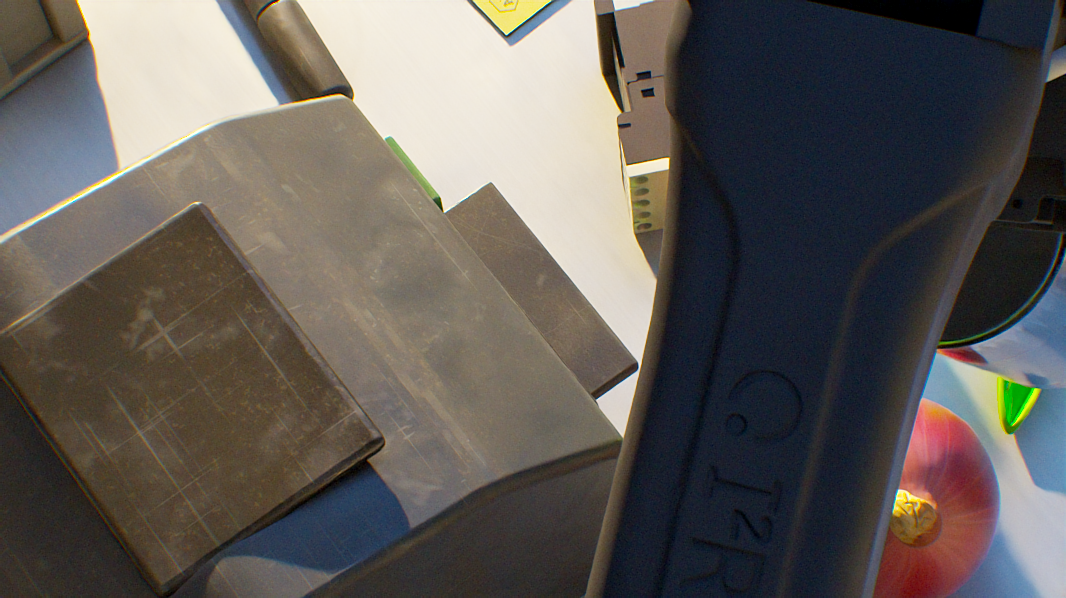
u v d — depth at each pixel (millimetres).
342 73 1121
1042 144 723
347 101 1009
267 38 1131
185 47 1144
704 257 546
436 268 971
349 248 958
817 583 535
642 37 1082
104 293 935
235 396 919
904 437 559
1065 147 722
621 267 1096
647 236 1101
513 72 1131
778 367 540
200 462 911
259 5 1132
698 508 538
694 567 537
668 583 537
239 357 924
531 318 1023
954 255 545
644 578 539
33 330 932
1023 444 1060
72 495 916
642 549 540
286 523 905
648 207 1084
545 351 968
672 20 557
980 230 571
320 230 958
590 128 1119
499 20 1138
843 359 540
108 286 936
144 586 902
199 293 933
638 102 1071
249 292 932
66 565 916
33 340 930
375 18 1143
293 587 895
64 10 1123
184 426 916
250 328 927
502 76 1130
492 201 1041
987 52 542
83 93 1139
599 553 545
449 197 1112
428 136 1122
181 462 911
